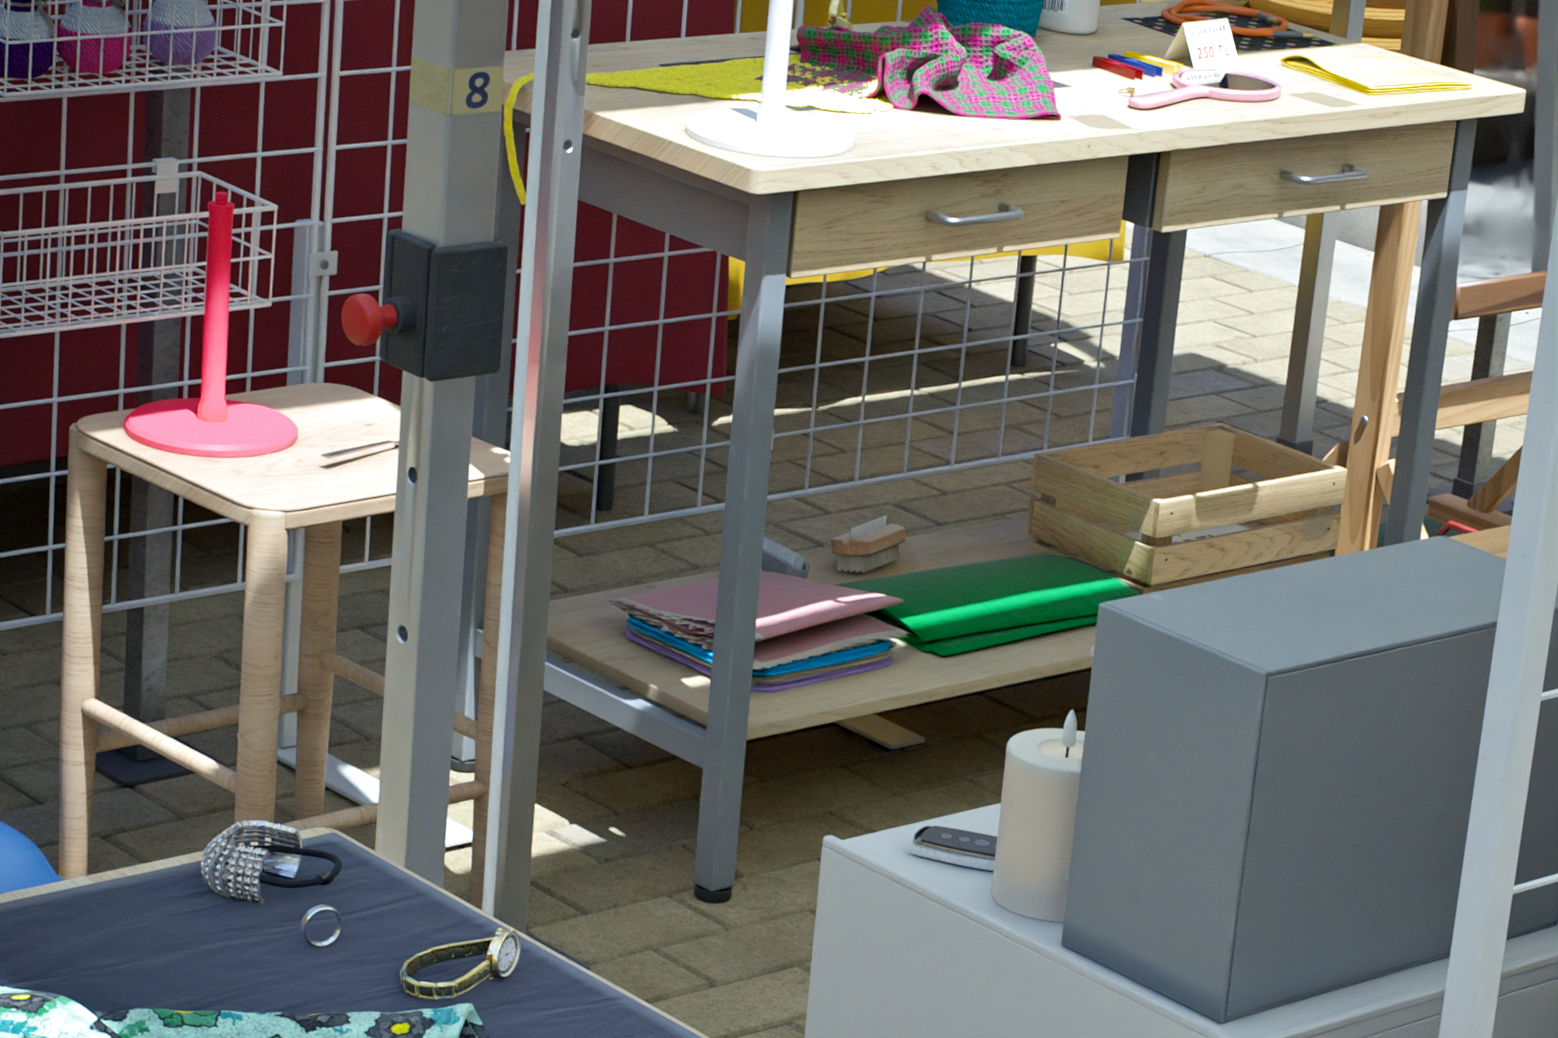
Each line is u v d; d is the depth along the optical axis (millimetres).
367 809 4256
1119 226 4612
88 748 4341
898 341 6634
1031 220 4522
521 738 4225
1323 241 6108
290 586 4709
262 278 5123
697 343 5581
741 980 4349
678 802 4769
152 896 2563
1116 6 5173
